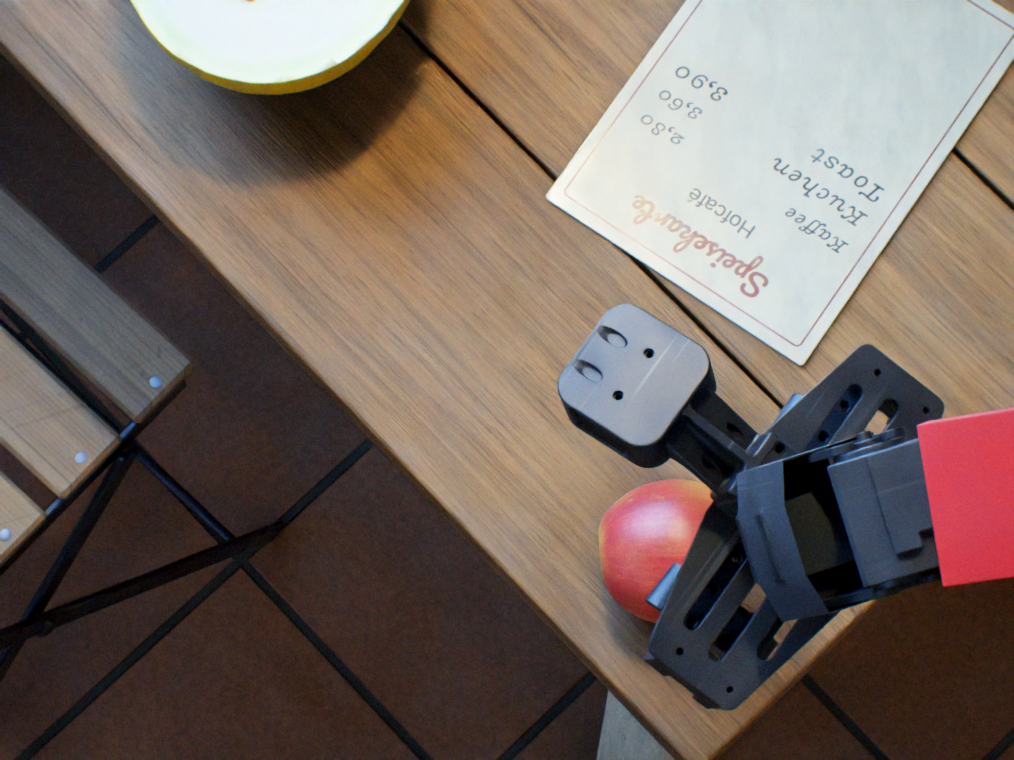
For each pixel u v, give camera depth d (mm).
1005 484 983
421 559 2122
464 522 1363
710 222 1398
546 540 1361
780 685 1343
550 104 1416
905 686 2096
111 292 1706
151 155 1411
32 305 1704
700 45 1422
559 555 1359
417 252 1397
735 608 1105
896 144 1408
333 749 2086
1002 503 984
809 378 1380
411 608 2112
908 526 993
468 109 1416
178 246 2184
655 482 1323
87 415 1687
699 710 1340
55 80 1421
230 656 2104
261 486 2136
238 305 2172
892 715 2090
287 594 2116
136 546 2125
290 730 2090
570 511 1364
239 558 2123
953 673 2098
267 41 1335
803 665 1345
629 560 1300
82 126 1416
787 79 1417
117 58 1424
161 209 1405
